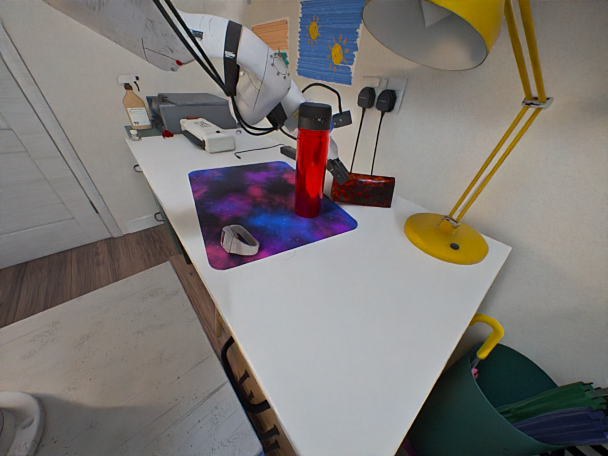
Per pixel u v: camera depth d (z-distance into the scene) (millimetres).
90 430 221
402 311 330
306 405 230
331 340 287
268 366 257
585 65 359
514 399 595
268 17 872
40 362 266
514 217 495
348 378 253
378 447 208
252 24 961
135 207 1492
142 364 271
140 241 1479
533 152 438
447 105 519
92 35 1029
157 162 736
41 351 276
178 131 1079
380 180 569
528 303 530
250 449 217
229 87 369
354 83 684
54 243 1310
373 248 445
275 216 509
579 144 391
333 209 553
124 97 1103
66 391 245
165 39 294
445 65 266
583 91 369
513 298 551
